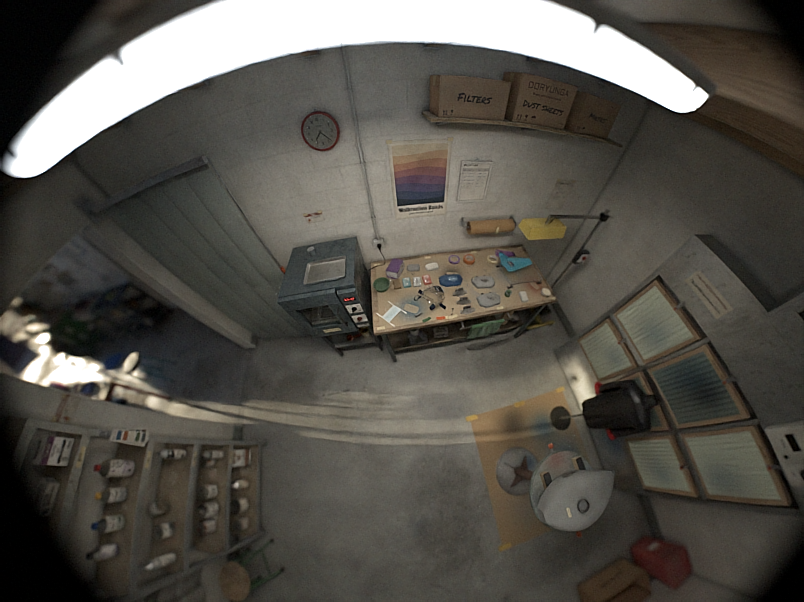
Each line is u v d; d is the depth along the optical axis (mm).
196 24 94
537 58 701
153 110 512
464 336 2163
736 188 614
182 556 523
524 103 807
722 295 672
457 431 1833
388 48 675
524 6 147
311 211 1325
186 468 829
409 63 747
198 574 628
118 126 446
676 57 165
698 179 809
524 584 1012
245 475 1359
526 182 1459
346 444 1727
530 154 1263
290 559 1073
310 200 1256
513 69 808
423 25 173
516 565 1116
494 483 1547
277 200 1182
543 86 734
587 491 760
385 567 1125
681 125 787
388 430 1827
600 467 1538
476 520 1366
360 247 1709
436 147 1151
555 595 920
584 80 841
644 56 178
